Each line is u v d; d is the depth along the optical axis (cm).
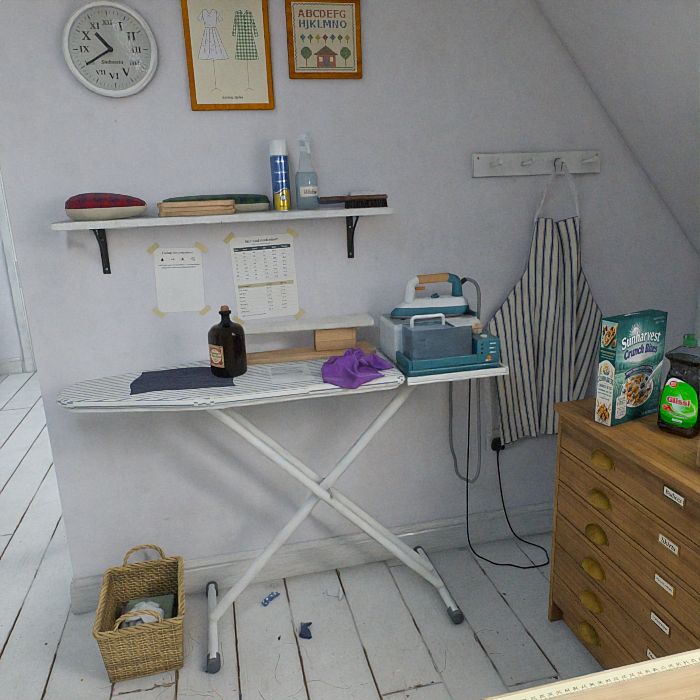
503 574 234.7
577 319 236.6
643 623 159.9
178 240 200.2
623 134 225.0
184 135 192.9
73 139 186.1
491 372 190.6
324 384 178.4
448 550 251.1
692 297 251.4
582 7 191.9
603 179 229.4
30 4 175.3
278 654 199.0
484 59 208.5
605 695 66.1
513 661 192.4
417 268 221.2
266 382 181.9
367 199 194.7
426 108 208.1
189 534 226.2
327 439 229.6
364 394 228.5
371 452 235.1
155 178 194.0
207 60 187.6
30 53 178.2
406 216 215.6
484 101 212.0
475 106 211.7
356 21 194.6
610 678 68.3
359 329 221.9
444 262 223.0
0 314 510.7
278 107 197.2
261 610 219.9
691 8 160.5
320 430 228.0
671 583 148.0
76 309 198.2
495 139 216.2
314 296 215.1
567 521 191.6
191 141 193.8
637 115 210.6
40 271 193.0
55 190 188.4
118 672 188.8
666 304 249.3
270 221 205.4
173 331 206.9
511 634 203.8
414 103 206.7
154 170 193.4
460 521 250.5
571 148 223.5
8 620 219.7
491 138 215.8
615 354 165.1
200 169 196.4
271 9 189.8
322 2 191.0
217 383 182.4
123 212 180.5
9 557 257.9
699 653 71.3
